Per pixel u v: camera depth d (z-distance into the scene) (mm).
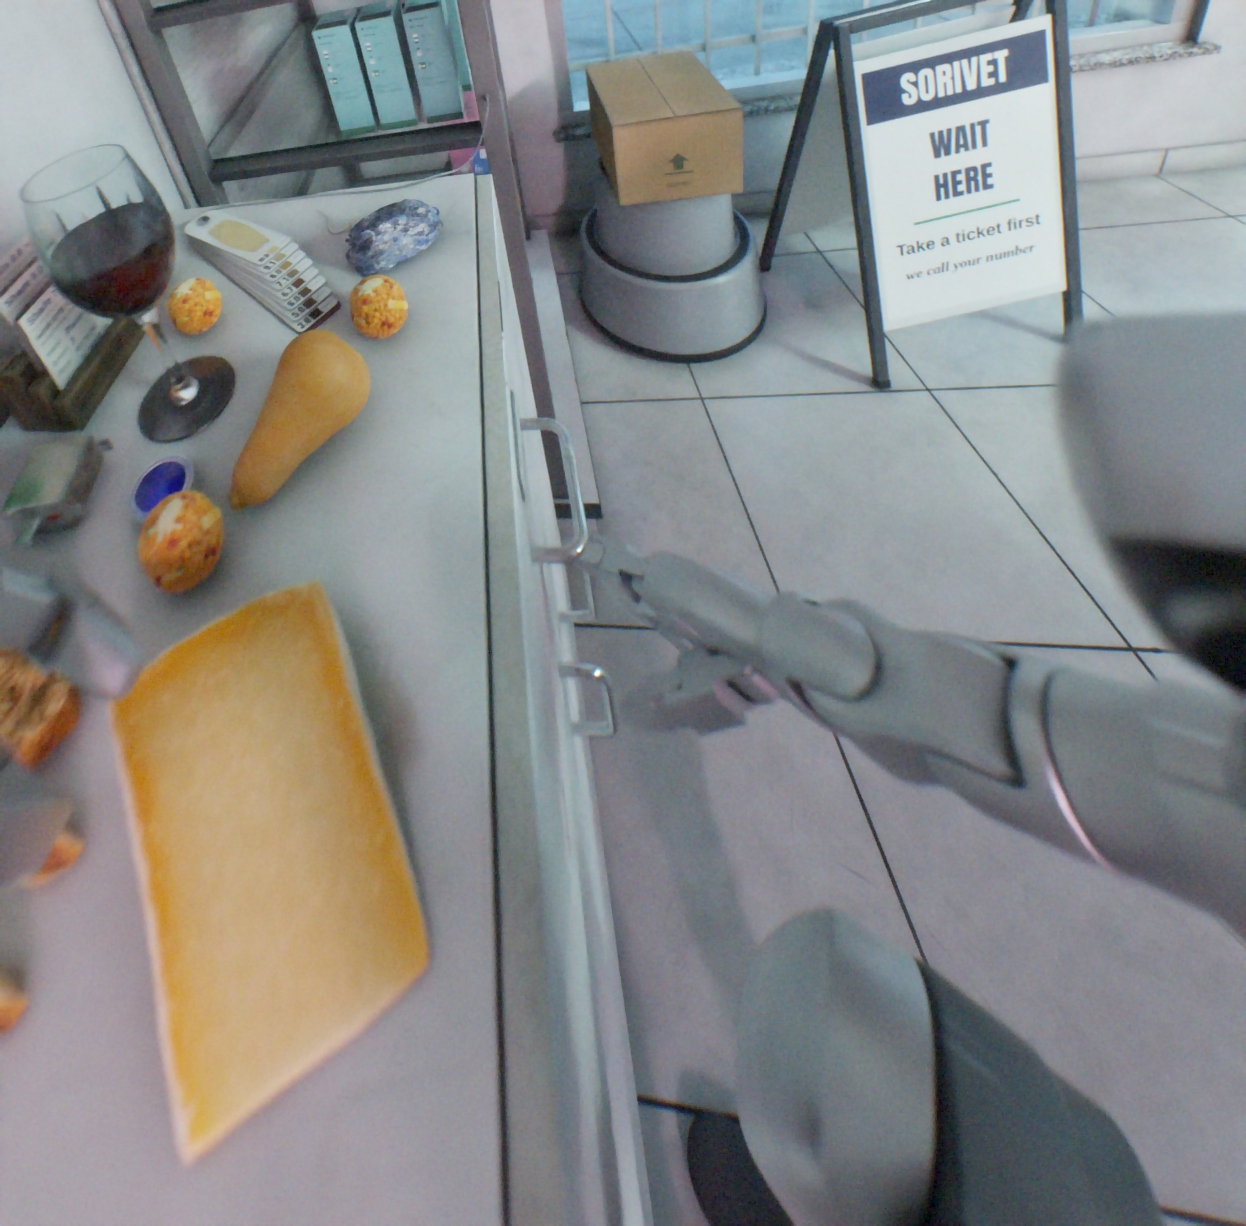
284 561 366
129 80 807
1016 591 904
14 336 497
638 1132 535
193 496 374
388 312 485
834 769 795
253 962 227
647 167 1222
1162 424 111
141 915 254
